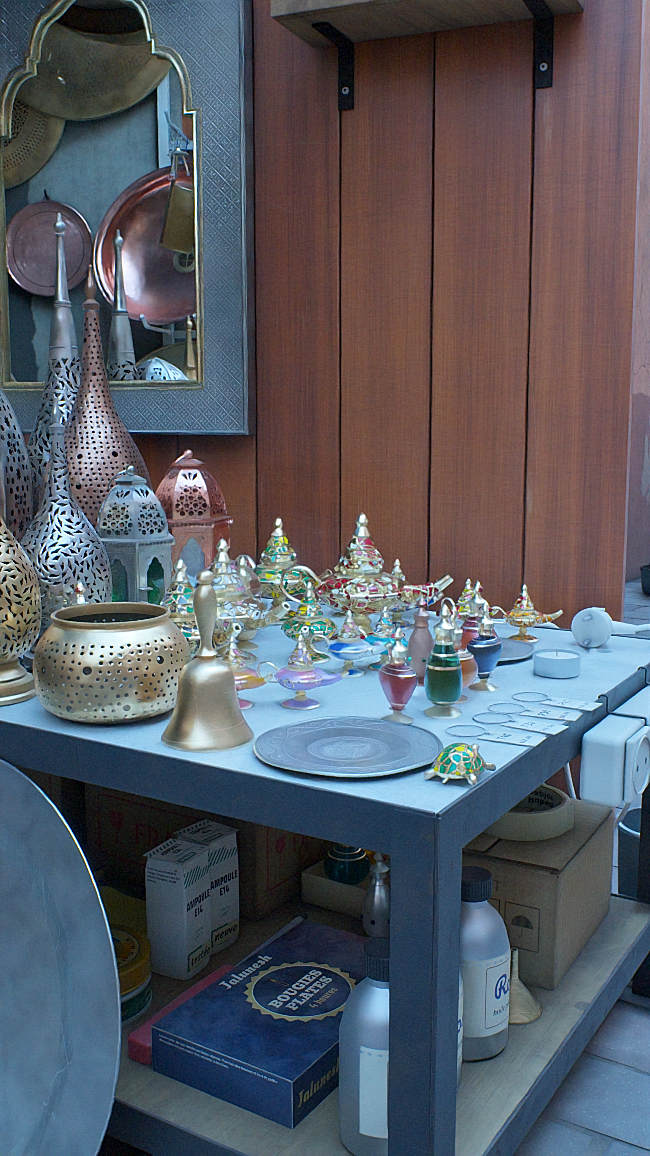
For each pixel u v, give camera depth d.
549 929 0.894
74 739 0.724
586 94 1.109
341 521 1.283
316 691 0.845
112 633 0.739
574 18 1.103
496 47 1.138
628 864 1.123
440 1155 0.624
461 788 0.628
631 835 1.109
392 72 1.185
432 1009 0.604
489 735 0.727
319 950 0.898
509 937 0.913
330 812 0.623
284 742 0.702
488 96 1.148
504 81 1.139
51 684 0.738
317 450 1.282
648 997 1.077
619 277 1.121
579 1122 0.892
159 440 1.365
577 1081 0.945
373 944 0.702
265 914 1.036
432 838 0.590
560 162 1.128
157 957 0.926
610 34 1.092
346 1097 0.697
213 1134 0.722
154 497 0.989
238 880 0.980
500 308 1.174
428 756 0.671
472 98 1.155
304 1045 0.763
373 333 1.235
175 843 0.943
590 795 0.777
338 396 1.263
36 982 0.724
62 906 0.716
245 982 0.848
